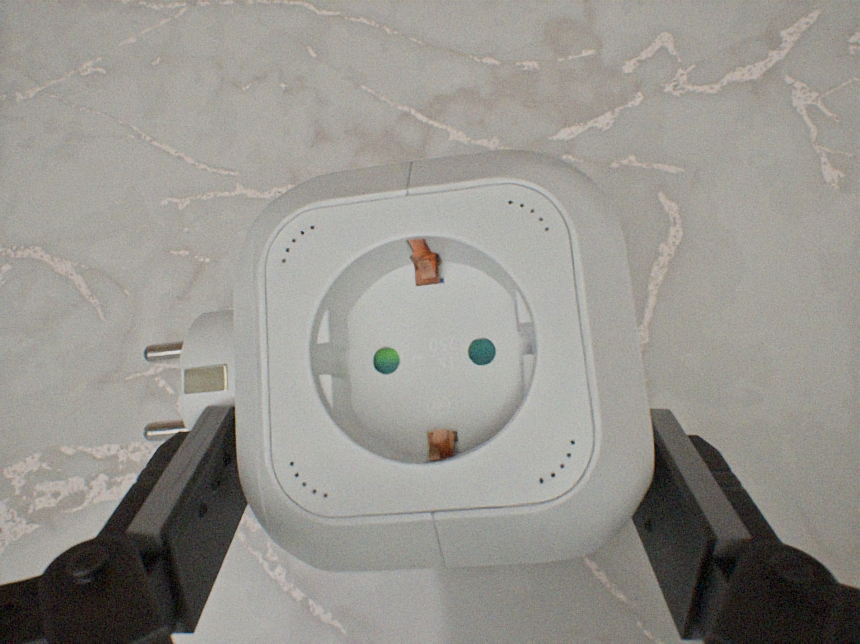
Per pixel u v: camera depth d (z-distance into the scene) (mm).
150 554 90
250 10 204
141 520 91
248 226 191
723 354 165
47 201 203
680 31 182
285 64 199
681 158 175
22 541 185
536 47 188
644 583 158
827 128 171
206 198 195
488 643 161
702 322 167
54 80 211
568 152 181
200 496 101
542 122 183
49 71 212
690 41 181
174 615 95
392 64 194
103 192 201
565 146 181
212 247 192
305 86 197
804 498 156
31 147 208
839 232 166
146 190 199
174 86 204
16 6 219
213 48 204
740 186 172
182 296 191
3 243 203
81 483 185
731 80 177
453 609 164
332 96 195
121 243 197
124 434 186
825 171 169
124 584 79
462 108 188
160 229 196
